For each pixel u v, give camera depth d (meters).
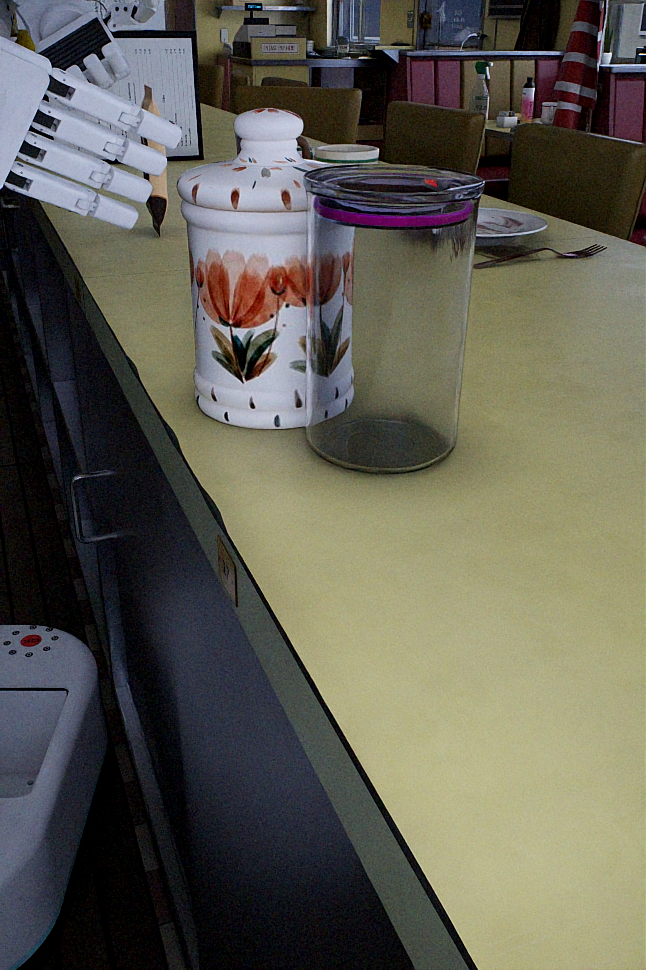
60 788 1.116
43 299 1.949
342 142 3.109
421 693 0.386
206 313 0.615
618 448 0.609
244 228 0.570
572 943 0.282
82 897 1.399
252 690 0.587
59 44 0.953
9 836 1.026
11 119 0.508
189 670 0.821
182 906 1.241
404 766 0.348
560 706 0.379
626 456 0.598
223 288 0.597
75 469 2.134
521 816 0.327
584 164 1.852
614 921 0.289
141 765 1.475
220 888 0.845
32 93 0.503
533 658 0.408
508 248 1.143
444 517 0.523
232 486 0.556
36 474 2.695
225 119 2.586
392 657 0.408
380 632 0.424
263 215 0.567
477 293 0.953
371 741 0.360
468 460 0.591
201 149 1.834
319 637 0.421
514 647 0.415
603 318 0.876
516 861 0.309
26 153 0.535
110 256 1.090
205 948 1.018
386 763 0.350
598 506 0.536
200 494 0.556
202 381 0.644
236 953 0.815
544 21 5.287
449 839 0.317
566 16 5.232
